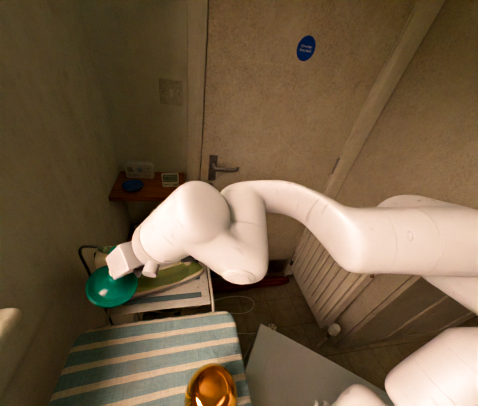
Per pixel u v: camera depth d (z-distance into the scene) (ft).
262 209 0.937
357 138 3.547
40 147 1.413
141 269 1.028
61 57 1.711
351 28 2.634
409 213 0.794
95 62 2.367
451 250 0.727
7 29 1.219
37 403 1.419
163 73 2.541
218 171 3.505
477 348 0.935
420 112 2.860
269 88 2.861
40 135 1.418
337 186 4.216
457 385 0.945
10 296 1.174
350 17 2.568
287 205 1.020
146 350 1.530
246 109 2.975
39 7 1.499
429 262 0.748
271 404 1.870
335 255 0.895
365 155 3.660
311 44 2.643
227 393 1.151
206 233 0.689
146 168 2.989
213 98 2.809
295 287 5.562
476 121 2.368
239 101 2.892
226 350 1.591
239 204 0.895
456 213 0.776
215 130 3.076
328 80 2.943
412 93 2.958
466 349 0.959
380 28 2.699
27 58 1.348
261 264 0.795
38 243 1.377
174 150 3.146
